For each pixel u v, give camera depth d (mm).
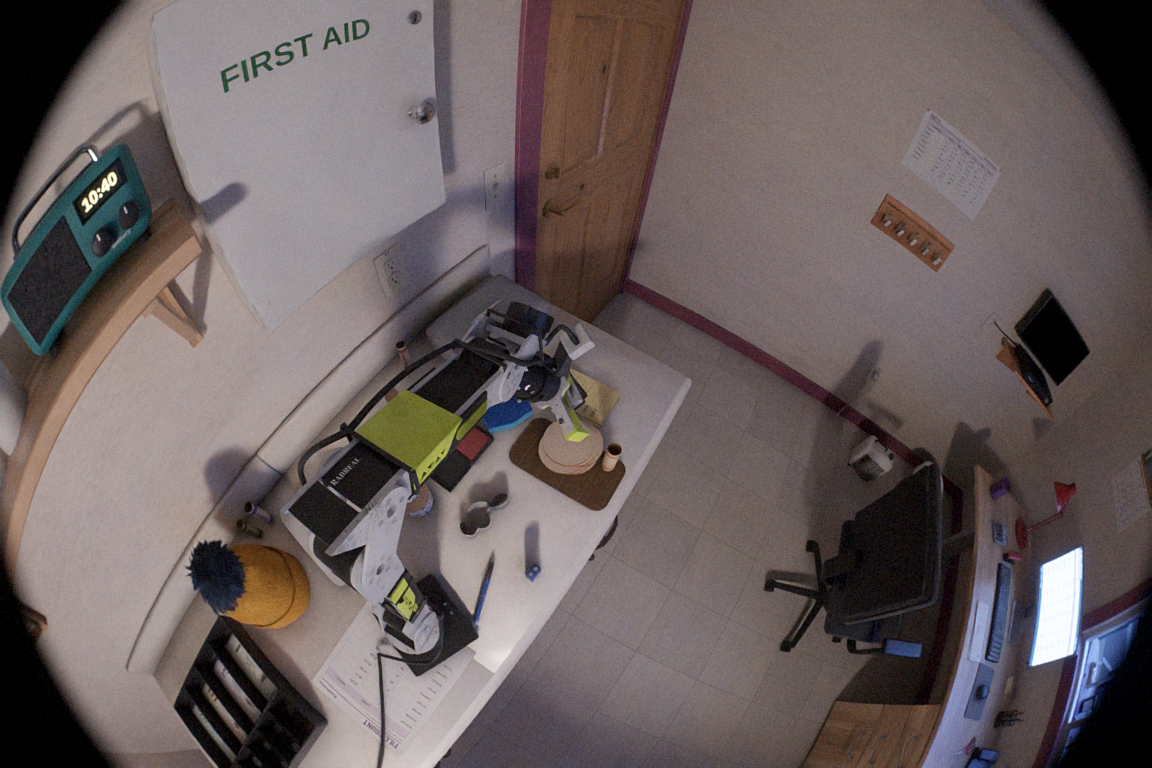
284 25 169
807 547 1565
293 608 483
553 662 1258
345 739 395
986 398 1293
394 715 450
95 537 206
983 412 1346
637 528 1606
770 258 1711
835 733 941
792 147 1254
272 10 142
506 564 645
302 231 371
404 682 492
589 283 1854
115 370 241
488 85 633
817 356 1925
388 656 499
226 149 214
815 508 1714
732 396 2047
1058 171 396
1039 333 827
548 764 997
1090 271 460
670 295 2253
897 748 581
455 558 638
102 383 220
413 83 371
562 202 1208
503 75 644
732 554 1565
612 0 699
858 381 1847
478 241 948
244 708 352
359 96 320
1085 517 515
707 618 1398
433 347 866
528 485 734
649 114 1348
